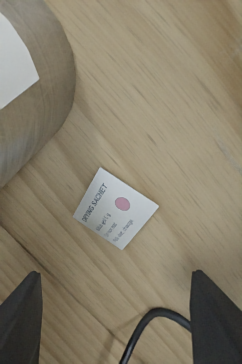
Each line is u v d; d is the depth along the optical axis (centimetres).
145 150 17.3
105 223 20.8
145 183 18.5
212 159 15.7
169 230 19.7
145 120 16.2
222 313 8.0
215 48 12.6
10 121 13.3
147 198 18.6
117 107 16.5
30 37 13.6
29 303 9.4
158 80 14.7
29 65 13.5
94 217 20.9
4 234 27.6
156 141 16.6
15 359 8.1
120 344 30.3
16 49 13.0
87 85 16.5
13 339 8.1
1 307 8.8
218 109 14.1
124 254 22.9
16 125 13.6
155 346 28.4
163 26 13.1
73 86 16.5
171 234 19.8
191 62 13.4
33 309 9.8
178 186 17.6
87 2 13.9
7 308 8.8
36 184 22.8
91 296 28.1
